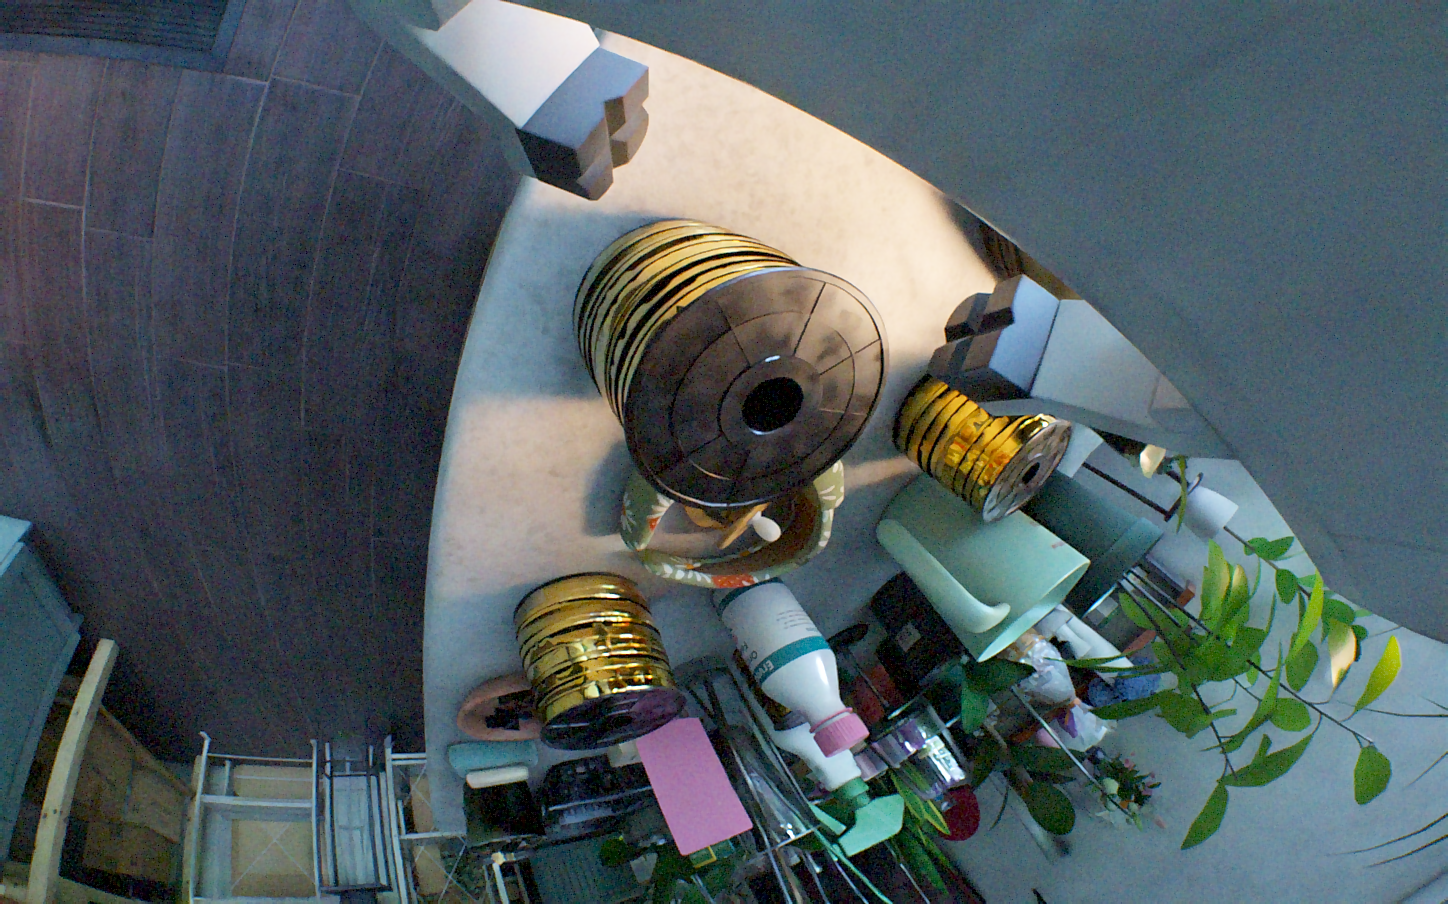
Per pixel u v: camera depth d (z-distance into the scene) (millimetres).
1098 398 51
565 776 473
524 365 180
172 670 772
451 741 327
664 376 113
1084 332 55
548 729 201
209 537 701
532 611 245
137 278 403
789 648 280
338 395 731
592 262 166
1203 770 1095
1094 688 1291
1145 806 1099
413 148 566
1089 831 1346
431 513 981
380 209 596
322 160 500
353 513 878
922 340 277
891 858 1995
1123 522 426
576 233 158
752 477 150
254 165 441
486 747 336
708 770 262
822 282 117
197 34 260
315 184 515
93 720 435
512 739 328
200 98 326
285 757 1222
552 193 145
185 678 811
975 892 1585
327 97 445
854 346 135
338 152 507
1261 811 835
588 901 3169
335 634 1030
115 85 217
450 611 238
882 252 224
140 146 302
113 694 658
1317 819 643
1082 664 400
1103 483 1779
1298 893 535
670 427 123
